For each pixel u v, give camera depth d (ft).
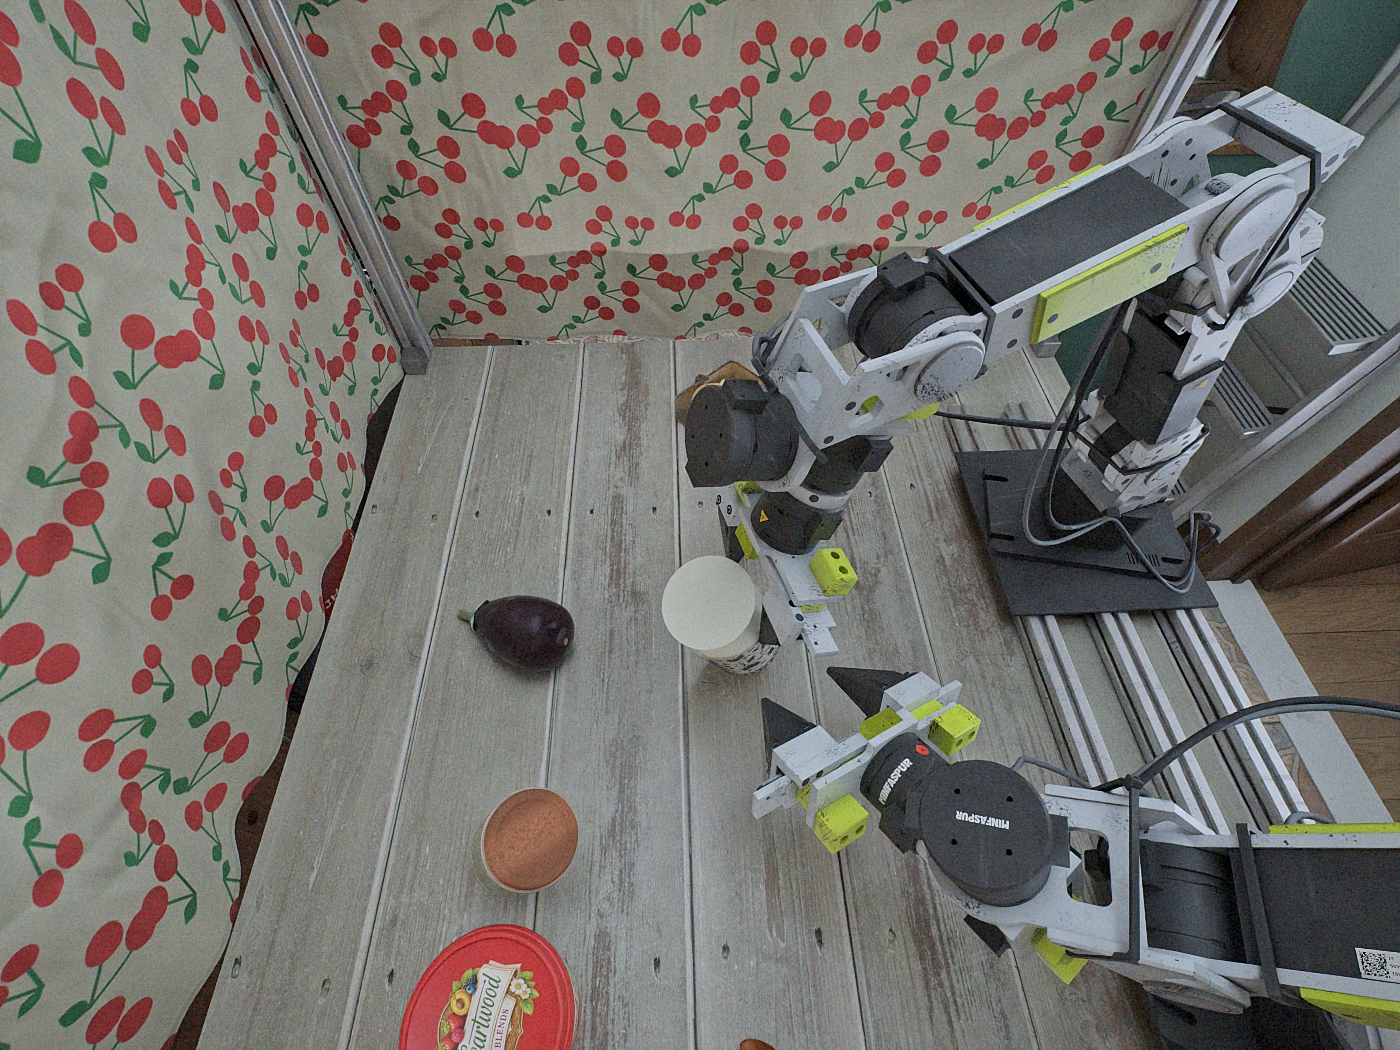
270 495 2.116
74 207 1.423
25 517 1.320
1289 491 4.521
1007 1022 1.689
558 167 2.544
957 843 1.044
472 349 3.153
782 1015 1.691
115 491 1.494
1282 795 1.942
